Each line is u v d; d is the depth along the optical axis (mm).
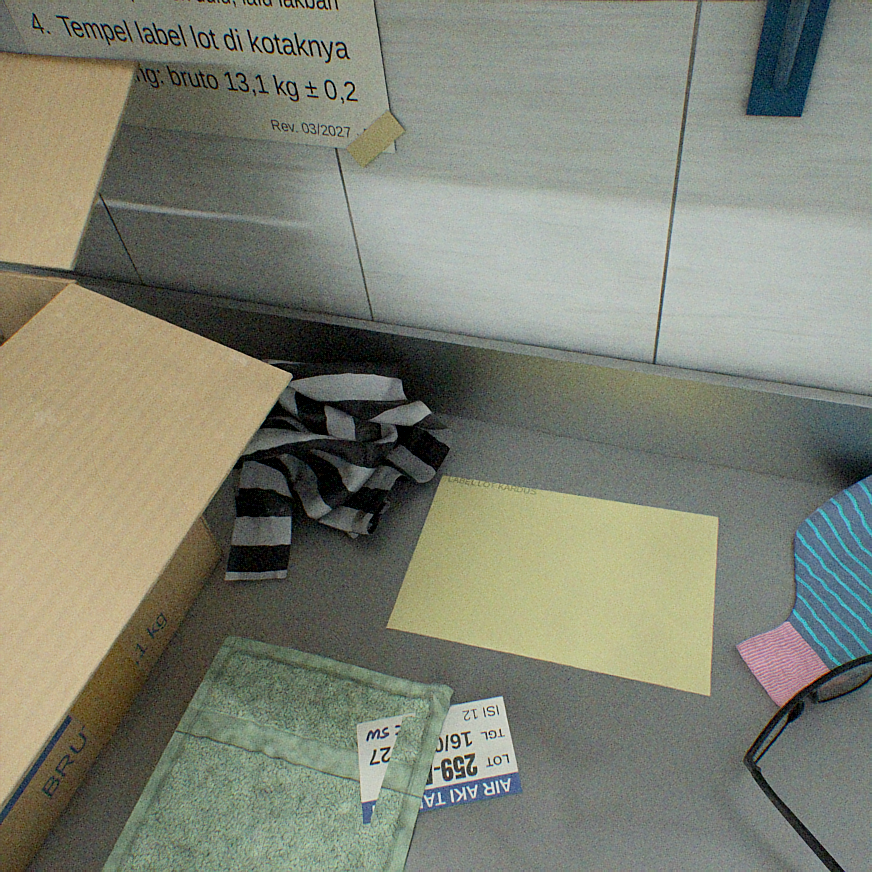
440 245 610
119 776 520
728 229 520
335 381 644
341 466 642
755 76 446
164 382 413
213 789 504
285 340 729
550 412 676
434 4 483
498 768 497
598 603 572
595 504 635
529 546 613
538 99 502
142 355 420
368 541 632
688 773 486
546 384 654
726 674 527
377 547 627
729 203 508
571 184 535
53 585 336
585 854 460
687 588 574
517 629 564
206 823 490
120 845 487
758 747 455
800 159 474
